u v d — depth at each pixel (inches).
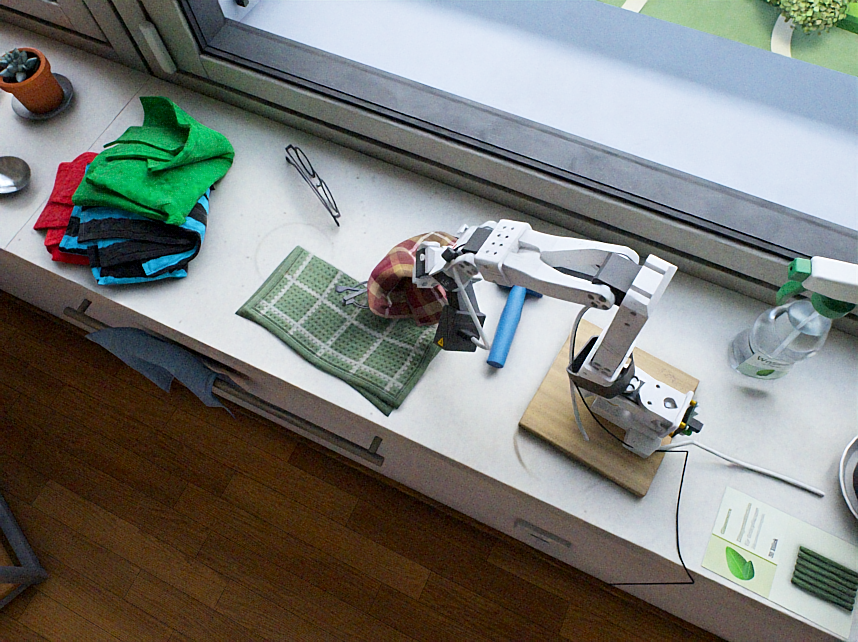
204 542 51.60
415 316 29.47
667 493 26.07
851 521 25.40
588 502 26.01
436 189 32.75
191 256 30.32
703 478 26.28
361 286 30.44
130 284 30.93
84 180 30.53
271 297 30.25
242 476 53.75
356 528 51.71
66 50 37.77
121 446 55.14
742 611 32.37
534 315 29.61
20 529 52.21
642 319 18.24
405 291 29.30
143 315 30.29
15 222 32.67
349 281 30.56
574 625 48.27
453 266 22.74
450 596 49.38
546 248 20.74
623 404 25.07
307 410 39.04
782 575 24.61
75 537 52.05
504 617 48.65
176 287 30.79
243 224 32.20
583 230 31.09
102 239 30.04
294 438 53.80
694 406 24.02
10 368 58.53
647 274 18.35
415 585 49.79
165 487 53.55
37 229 32.27
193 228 30.18
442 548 50.88
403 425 27.59
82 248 30.40
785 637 33.48
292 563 50.73
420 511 52.13
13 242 32.16
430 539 51.19
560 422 26.90
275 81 32.02
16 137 35.06
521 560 50.32
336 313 29.83
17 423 56.29
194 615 49.34
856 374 27.95
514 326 28.57
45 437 55.68
